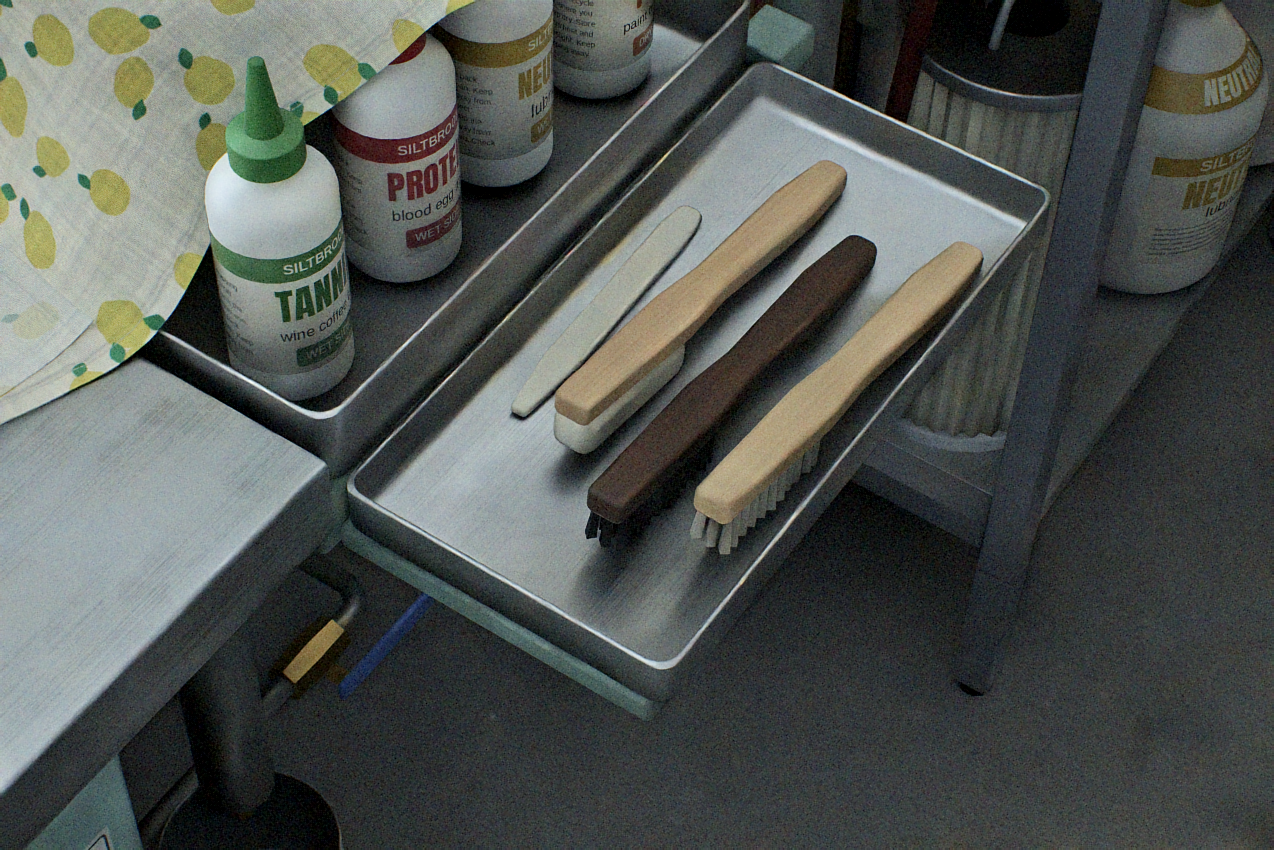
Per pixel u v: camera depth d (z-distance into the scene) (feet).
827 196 3.713
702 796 6.473
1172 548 7.051
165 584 3.045
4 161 3.310
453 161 3.419
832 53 4.011
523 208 3.661
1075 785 6.524
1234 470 7.246
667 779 6.504
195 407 3.233
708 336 3.591
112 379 3.261
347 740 6.558
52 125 3.217
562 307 3.616
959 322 3.535
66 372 3.261
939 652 6.793
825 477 3.318
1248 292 7.721
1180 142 6.239
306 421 3.220
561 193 3.493
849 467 3.385
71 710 2.921
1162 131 6.228
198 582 3.048
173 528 3.102
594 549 3.331
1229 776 6.555
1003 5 5.408
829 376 3.408
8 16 3.199
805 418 3.339
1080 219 5.265
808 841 6.393
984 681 6.609
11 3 3.187
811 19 3.927
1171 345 7.566
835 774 6.528
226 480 3.154
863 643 6.807
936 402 6.227
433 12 3.172
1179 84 6.187
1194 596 6.941
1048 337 5.568
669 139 3.740
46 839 3.478
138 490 3.140
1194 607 6.916
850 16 6.347
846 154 3.849
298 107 3.284
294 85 3.262
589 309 3.593
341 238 3.234
